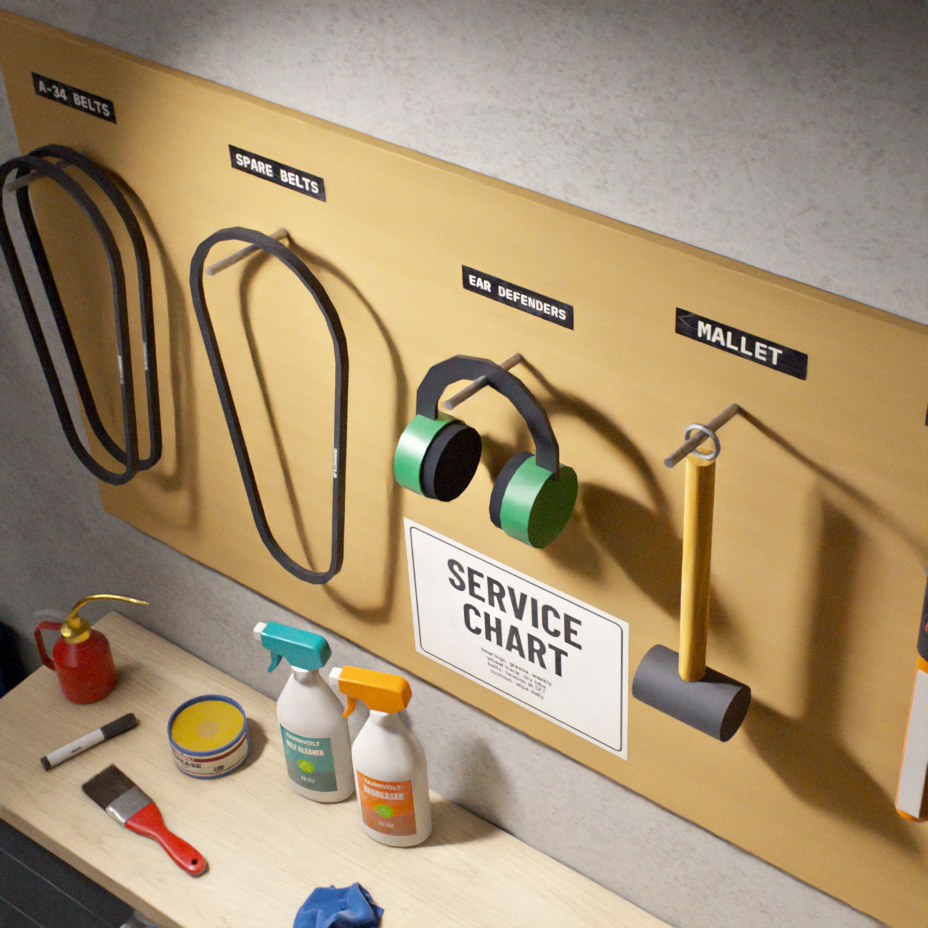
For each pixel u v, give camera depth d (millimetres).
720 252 1529
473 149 1646
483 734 2171
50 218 2118
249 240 1821
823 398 1521
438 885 2190
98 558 2552
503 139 1616
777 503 1622
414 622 2098
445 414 1783
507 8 1530
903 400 1469
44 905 2506
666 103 1479
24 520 2634
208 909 2179
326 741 2222
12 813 2317
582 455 1753
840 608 1645
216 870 2224
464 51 1588
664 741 1921
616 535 1787
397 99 1673
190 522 2298
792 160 1431
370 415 1934
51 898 2473
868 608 1623
